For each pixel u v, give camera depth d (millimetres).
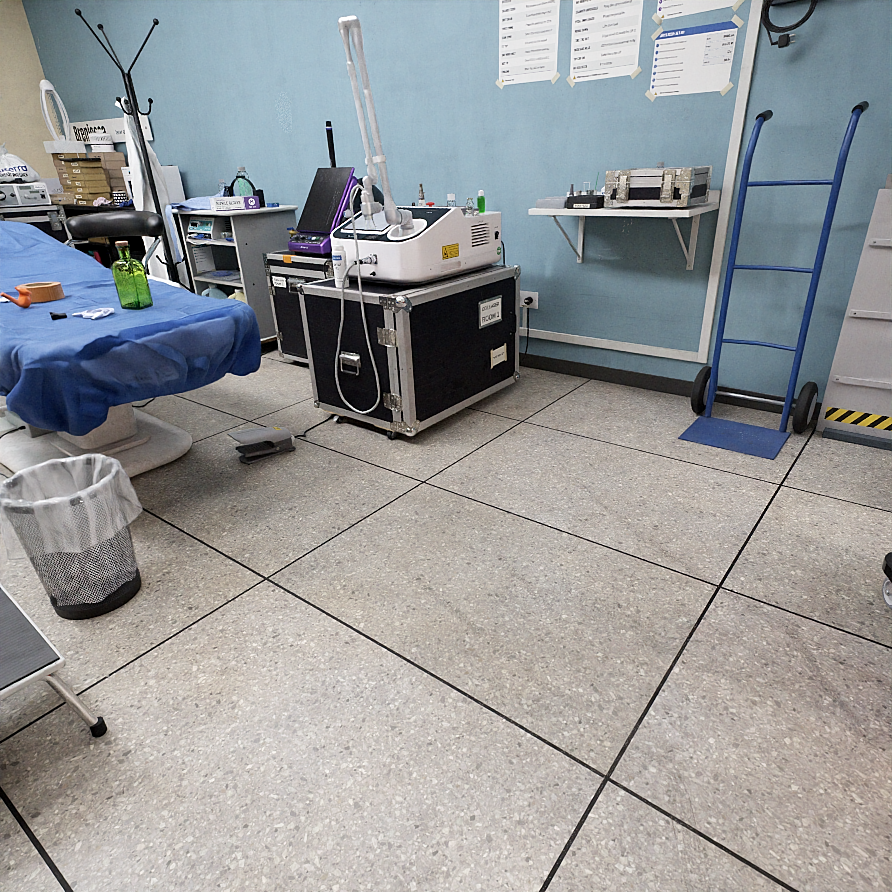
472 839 1029
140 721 1274
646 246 2693
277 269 3220
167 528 1944
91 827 1079
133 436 2407
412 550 1782
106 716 1290
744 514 1897
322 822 1065
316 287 2427
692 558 1702
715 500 1977
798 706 1250
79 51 4829
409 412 2351
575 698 1281
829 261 2310
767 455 2237
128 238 4807
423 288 2334
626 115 2559
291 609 1567
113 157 4868
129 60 4488
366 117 3375
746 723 1216
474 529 1871
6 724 1286
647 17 2396
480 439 2469
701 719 1226
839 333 2371
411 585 1636
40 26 5034
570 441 2421
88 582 1528
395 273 2309
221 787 1132
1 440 2481
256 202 3476
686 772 1125
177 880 994
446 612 1534
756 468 2164
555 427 2551
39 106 5289
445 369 2469
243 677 1368
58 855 1041
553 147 2793
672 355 2776
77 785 1152
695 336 2700
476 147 3029
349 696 1307
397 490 2111
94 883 998
